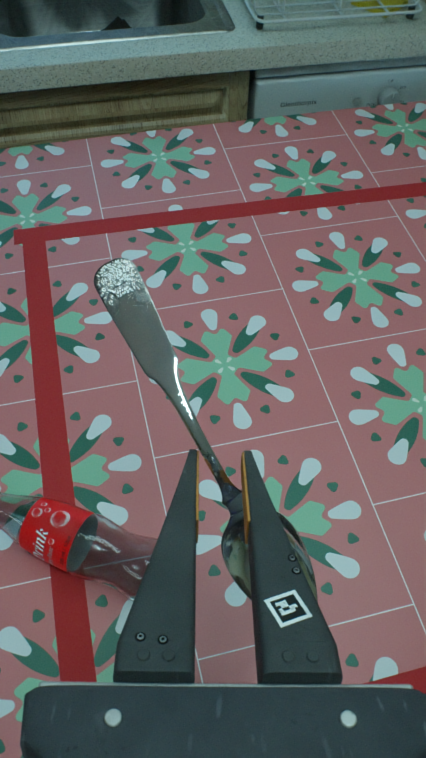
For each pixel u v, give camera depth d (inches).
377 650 22.46
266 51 41.85
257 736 7.85
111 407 28.17
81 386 28.79
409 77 46.19
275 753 7.69
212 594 23.48
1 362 29.45
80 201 36.32
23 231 34.70
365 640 22.66
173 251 34.11
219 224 35.49
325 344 30.63
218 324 31.18
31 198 36.37
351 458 27.01
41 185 37.08
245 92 45.07
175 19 54.27
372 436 27.68
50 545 22.32
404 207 36.85
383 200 37.16
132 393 28.64
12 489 25.71
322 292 32.65
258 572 10.18
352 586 23.79
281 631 9.23
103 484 25.97
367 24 43.85
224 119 46.49
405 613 23.25
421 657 22.36
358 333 31.10
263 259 33.95
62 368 29.35
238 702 8.21
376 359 30.19
